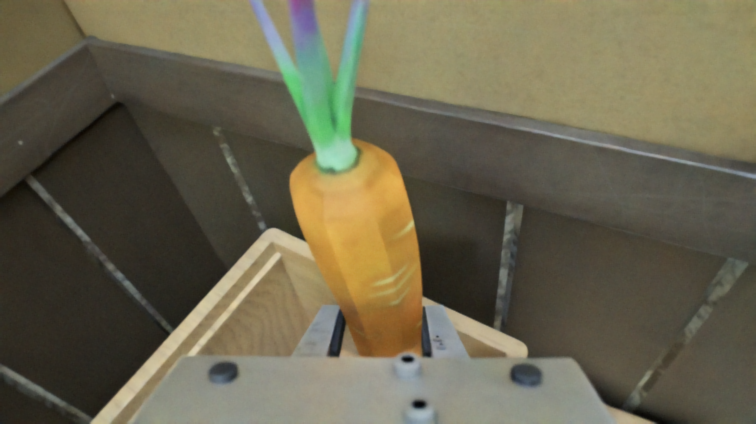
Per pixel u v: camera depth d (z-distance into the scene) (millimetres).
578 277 269
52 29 309
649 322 269
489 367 104
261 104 278
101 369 401
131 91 326
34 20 298
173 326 467
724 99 174
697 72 172
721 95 174
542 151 216
